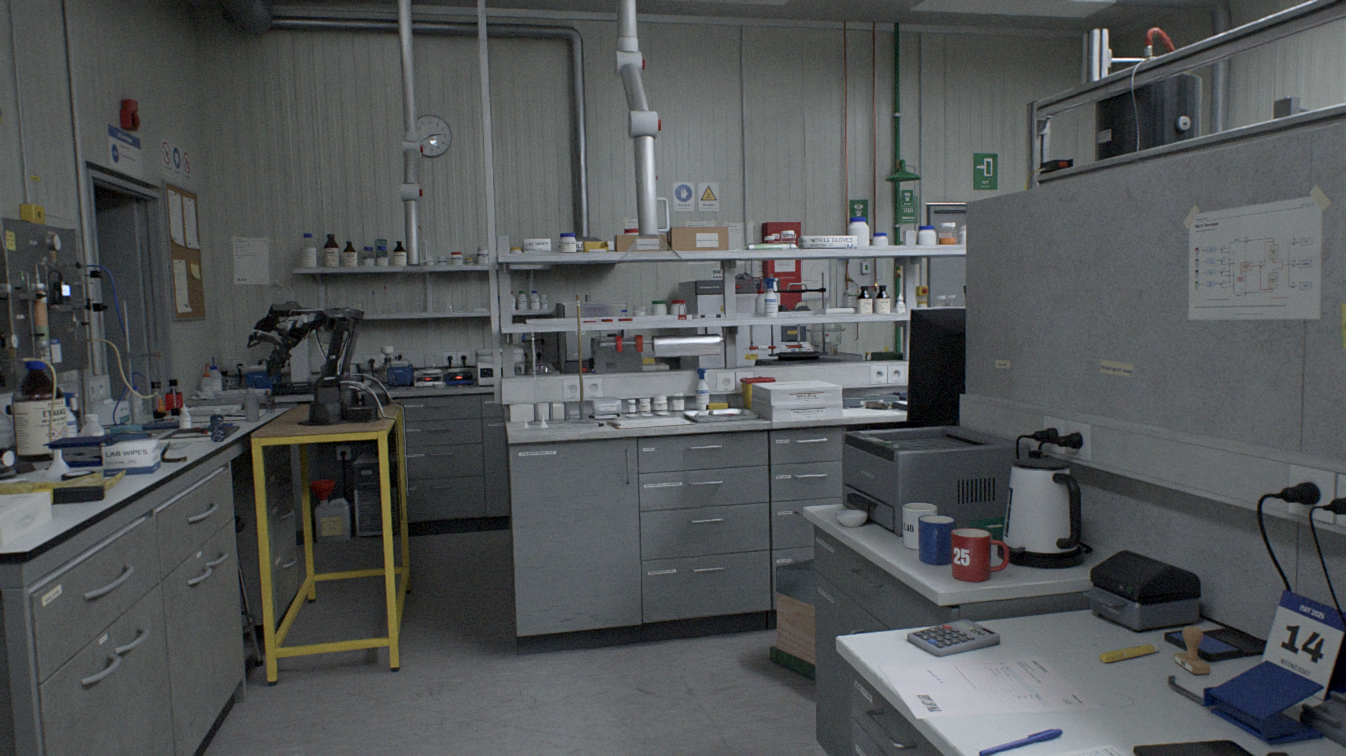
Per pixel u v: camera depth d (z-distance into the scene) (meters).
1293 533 1.627
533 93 6.163
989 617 1.870
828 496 3.805
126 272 4.883
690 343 4.069
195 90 5.667
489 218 3.962
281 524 3.957
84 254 3.950
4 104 3.346
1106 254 2.080
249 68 5.792
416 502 5.516
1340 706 1.357
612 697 3.246
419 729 3.039
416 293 6.110
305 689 3.383
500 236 3.984
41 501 1.969
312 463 5.709
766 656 3.581
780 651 3.479
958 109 6.802
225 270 5.857
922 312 2.754
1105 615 1.817
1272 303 1.648
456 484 5.557
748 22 6.395
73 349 3.501
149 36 4.894
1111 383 2.082
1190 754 1.274
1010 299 2.464
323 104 5.898
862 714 1.740
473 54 6.064
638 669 3.487
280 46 5.819
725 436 3.692
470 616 4.130
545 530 3.572
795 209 6.605
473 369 6.227
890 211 6.756
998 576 1.931
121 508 2.216
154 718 2.401
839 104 6.610
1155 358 1.942
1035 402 2.373
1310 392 1.581
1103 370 2.105
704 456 3.680
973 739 1.353
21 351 3.106
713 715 3.085
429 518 5.540
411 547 5.342
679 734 2.957
